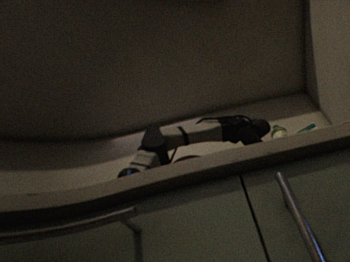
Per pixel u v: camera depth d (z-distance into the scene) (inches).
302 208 13.09
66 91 48.33
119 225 13.01
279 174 12.08
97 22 43.20
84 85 47.83
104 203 13.51
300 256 11.62
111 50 45.01
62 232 11.00
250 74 53.45
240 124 32.64
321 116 55.10
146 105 52.27
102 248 12.30
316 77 51.64
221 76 51.97
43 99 49.11
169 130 29.62
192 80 50.87
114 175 48.47
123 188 13.34
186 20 43.90
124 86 48.60
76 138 54.38
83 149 53.09
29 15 43.16
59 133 53.28
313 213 12.89
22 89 48.25
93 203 13.27
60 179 48.36
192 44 46.05
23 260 12.13
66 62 45.82
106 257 12.02
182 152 50.85
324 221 12.60
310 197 13.45
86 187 13.53
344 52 37.79
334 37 39.17
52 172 49.35
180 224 12.86
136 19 43.17
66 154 52.20
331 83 46.07
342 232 12.21
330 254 11.62
